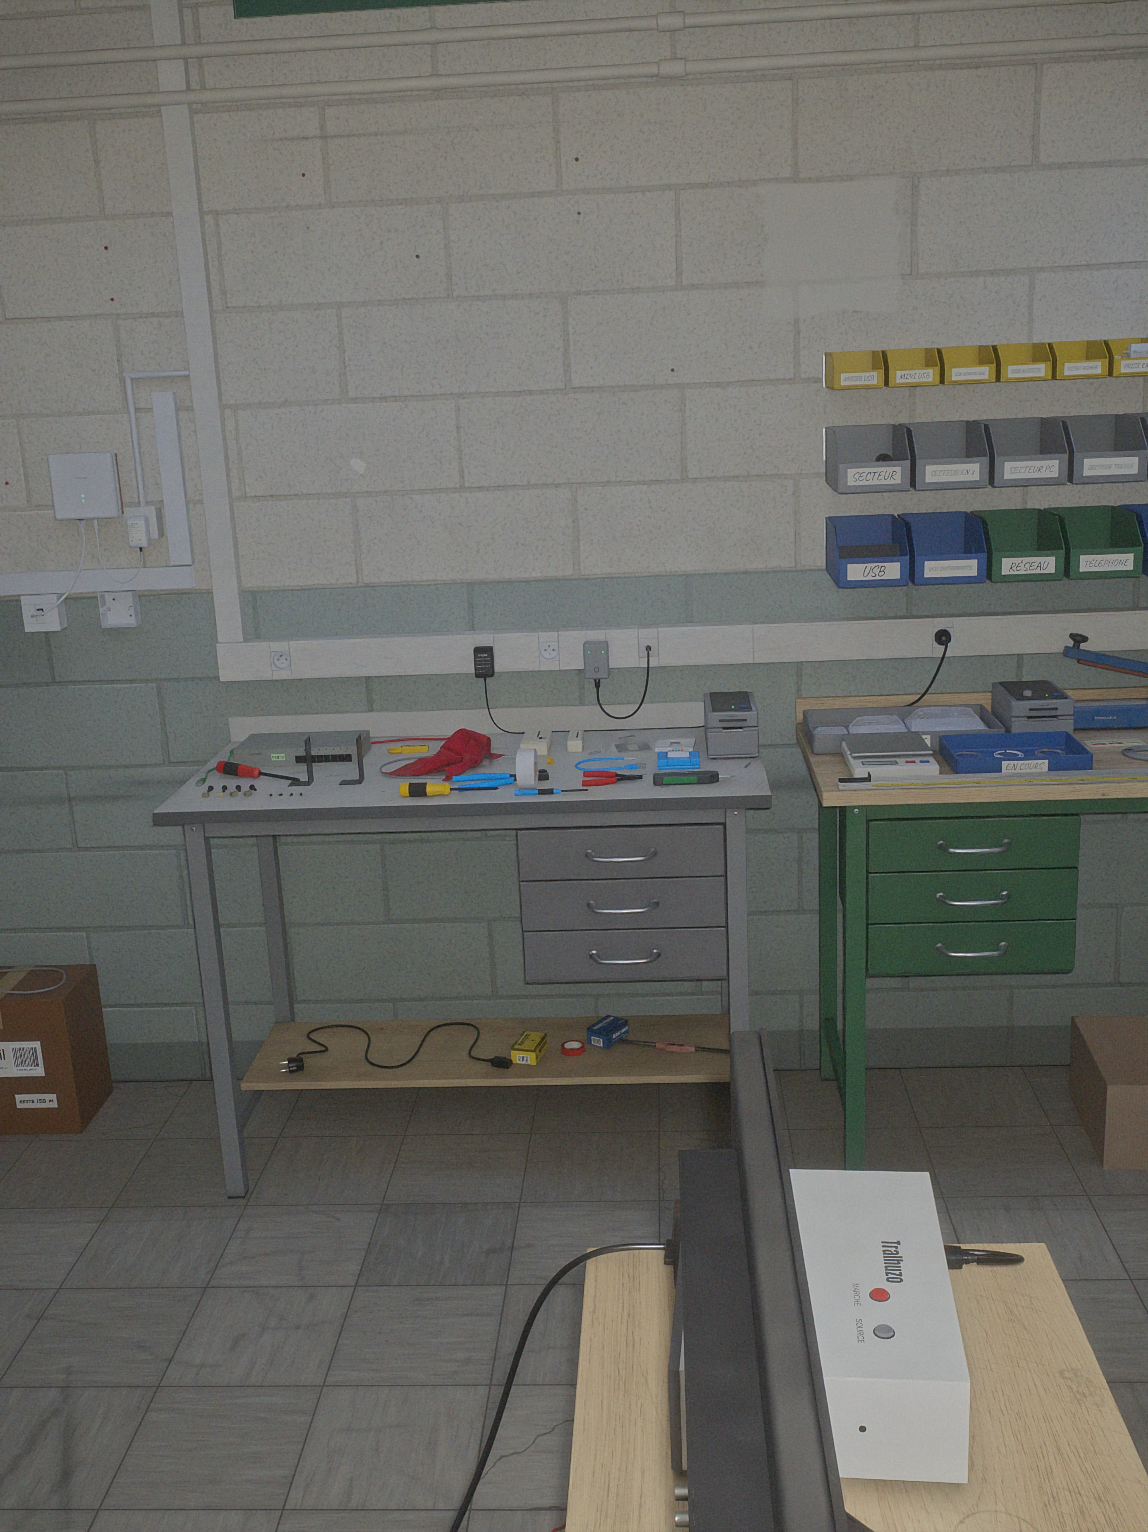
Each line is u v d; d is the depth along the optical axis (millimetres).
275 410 3441
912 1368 1065
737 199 3272
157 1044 3868
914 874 3047
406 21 3216
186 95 3221
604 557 3487
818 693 3542
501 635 3491
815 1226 1244
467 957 3761
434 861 3699
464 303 3359
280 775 3256
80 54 3212
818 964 3716
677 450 3416
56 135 3312
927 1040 3753
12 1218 3284
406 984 3788
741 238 3292
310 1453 2525
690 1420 625
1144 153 3206
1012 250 3268
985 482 3153
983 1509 1062
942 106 3202
